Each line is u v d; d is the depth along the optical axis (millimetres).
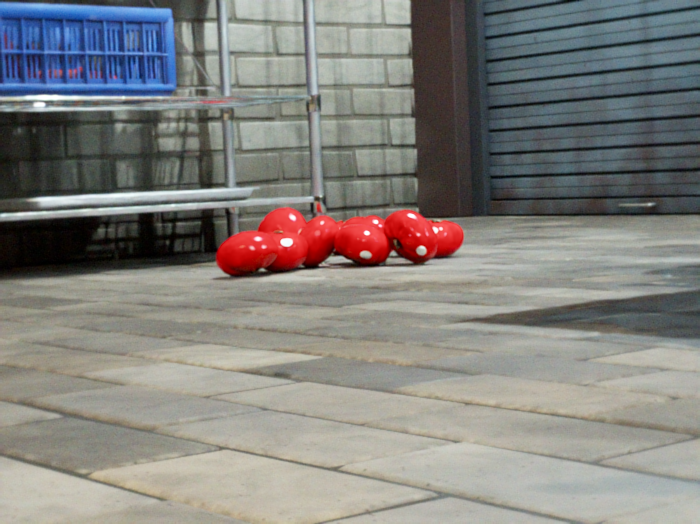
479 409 1041
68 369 1368
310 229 2654
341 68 3641
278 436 970
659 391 1084
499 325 1566
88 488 835
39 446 975
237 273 2510
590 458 856
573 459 862
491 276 2293
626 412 994
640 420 963
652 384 1114
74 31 3090
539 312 1690
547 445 898
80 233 3212
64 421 1076
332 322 1691
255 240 2480
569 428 951
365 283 2261
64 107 3024
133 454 932
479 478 811
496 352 1349
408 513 736
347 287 2210
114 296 2238
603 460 847
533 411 1035
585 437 919
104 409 1111
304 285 2281
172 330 1678
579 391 1097
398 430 982
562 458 867
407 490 789
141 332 1673
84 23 2790
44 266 3136
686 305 1702
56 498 812
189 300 2090
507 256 2745
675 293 1858
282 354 1412
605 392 1088
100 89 2814
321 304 1932
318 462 882
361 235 2609
